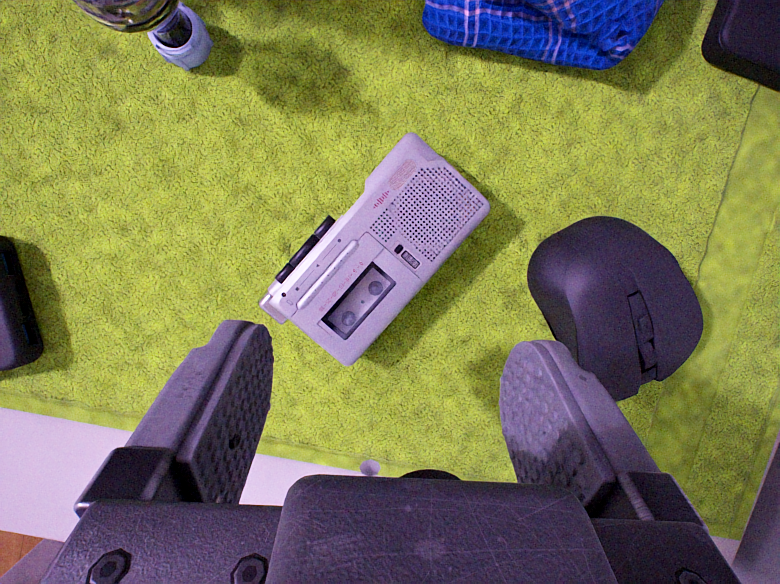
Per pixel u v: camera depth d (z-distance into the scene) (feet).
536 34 0.599
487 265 0.703
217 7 0.628
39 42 0.621
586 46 0.609
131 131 0.645
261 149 0.658
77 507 0.191
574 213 0.700
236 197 0.666
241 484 0.320
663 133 0.691
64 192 0.651
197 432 0.238
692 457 0.772
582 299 0.598
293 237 0.679
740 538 0.800
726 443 0.772
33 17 0.617
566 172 0.690
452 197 0.604
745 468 0.781
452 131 0.671
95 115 0.639
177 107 0.644
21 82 0.627
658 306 0.601
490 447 0.747
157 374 0.696
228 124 0.651
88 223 0.659
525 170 0.686
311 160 0.665
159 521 0.172
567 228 0.681
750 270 0.730
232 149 0.656
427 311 0.708
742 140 0.700
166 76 0.637
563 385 0.302
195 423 0.243
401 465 0.742
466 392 0.731
